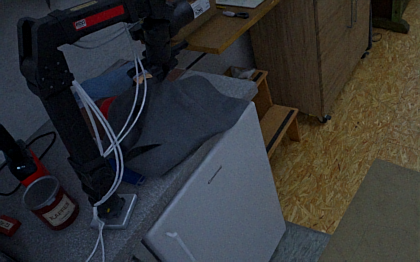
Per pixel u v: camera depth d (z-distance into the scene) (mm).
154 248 884
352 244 1751
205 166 989
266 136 1892
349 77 2640
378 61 2776
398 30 3059
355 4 2184
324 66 1976
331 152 2151
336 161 2104
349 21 2166
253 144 1223
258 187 1348
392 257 1701
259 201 1389
